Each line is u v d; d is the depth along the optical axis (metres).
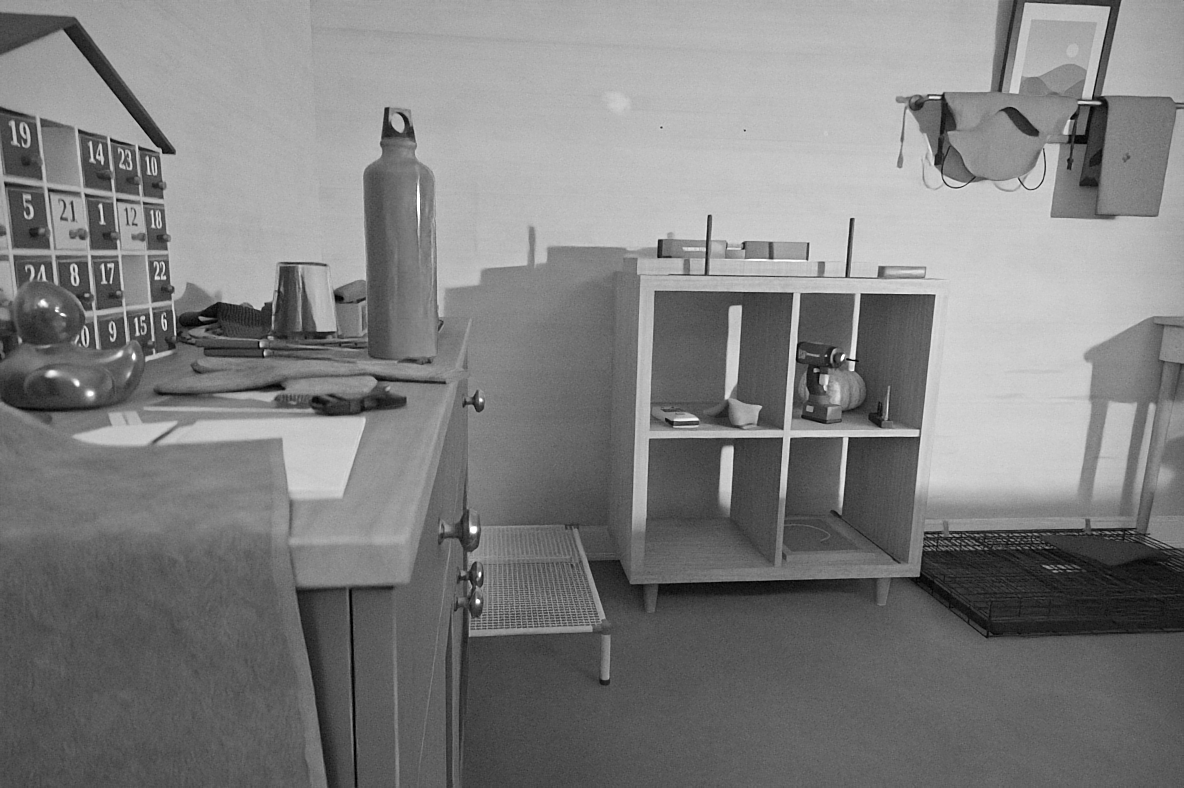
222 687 0.314
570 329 2.199
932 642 1.861
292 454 0.421
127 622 0.303
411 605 0.396
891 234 2.256
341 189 2.061
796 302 1.828
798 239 2.227
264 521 0.318
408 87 2.034
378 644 0.331
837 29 2.133
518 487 2.266
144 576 0.302
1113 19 2.171
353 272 2.103
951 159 2.236
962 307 2.322
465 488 1.365
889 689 1.653
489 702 1.571
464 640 1.417
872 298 2.164
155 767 0.308
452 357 0.854
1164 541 2.529
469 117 2.065
